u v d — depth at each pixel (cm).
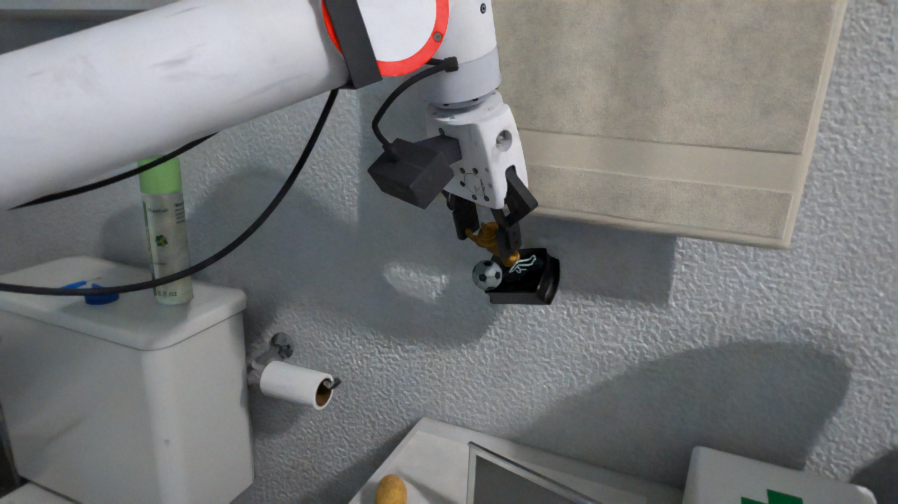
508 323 82.7
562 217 66.3
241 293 96.8
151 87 31.7
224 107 34.2
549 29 61.2
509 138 56.3
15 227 122.2
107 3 72.2
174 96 32.3
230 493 101.9
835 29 52.1
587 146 63.3
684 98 58.1
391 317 90.5
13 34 106.8
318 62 35.2
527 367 83.4
